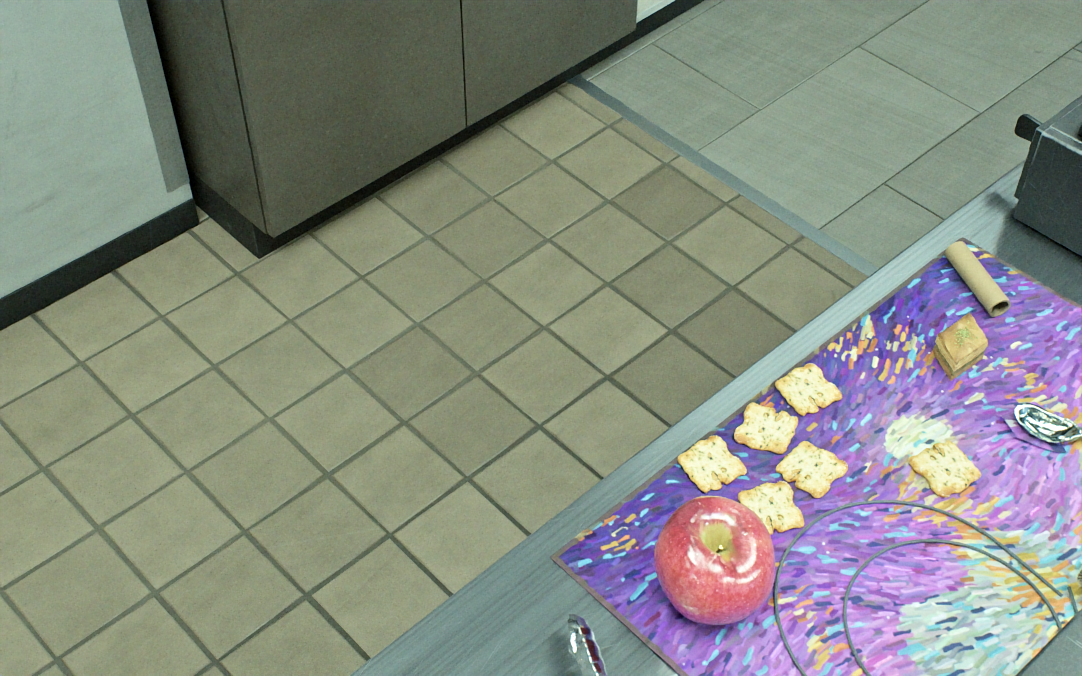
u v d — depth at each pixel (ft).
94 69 7.888
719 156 9.472
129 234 8.680
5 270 8.221
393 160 8.812
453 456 7.798
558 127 9.678
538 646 3.614
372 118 8.475
